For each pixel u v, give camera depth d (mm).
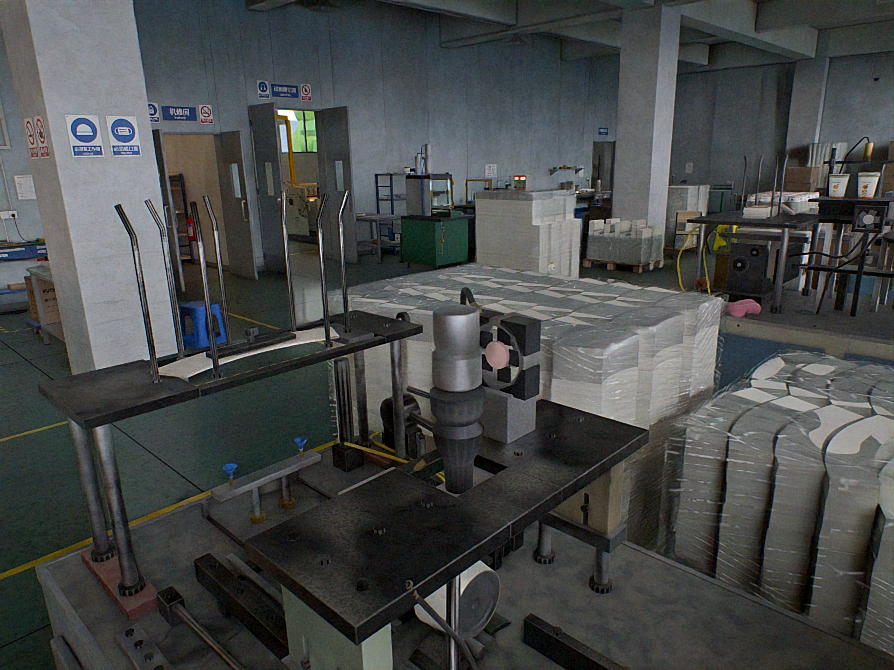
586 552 1284
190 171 10725
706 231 14347
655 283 8756
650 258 9789
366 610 671
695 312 1911
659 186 10250
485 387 1073
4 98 7555
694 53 16137
